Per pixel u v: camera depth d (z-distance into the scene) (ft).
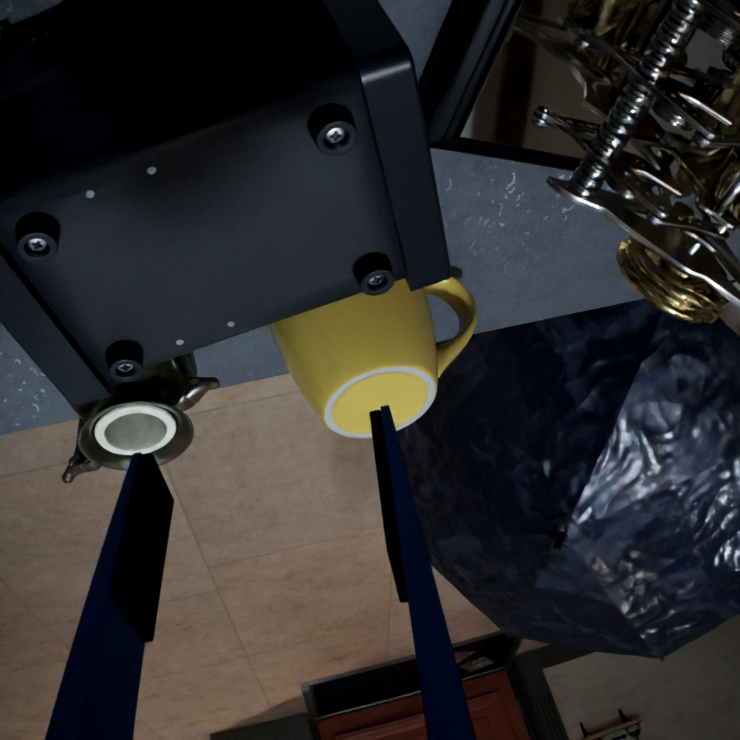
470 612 11.144
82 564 7.213
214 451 6.337
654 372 4.901
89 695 0.308
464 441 5.596
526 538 5.380
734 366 4.818
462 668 13.422
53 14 0.943
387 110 0.731
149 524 0.412
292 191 0.798
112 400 1.186
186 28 0.830
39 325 0.819
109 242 0.782
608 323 5.023
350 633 10.498
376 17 0.737
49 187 0.713
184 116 0.722
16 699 9.613
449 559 6.269
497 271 1.632
